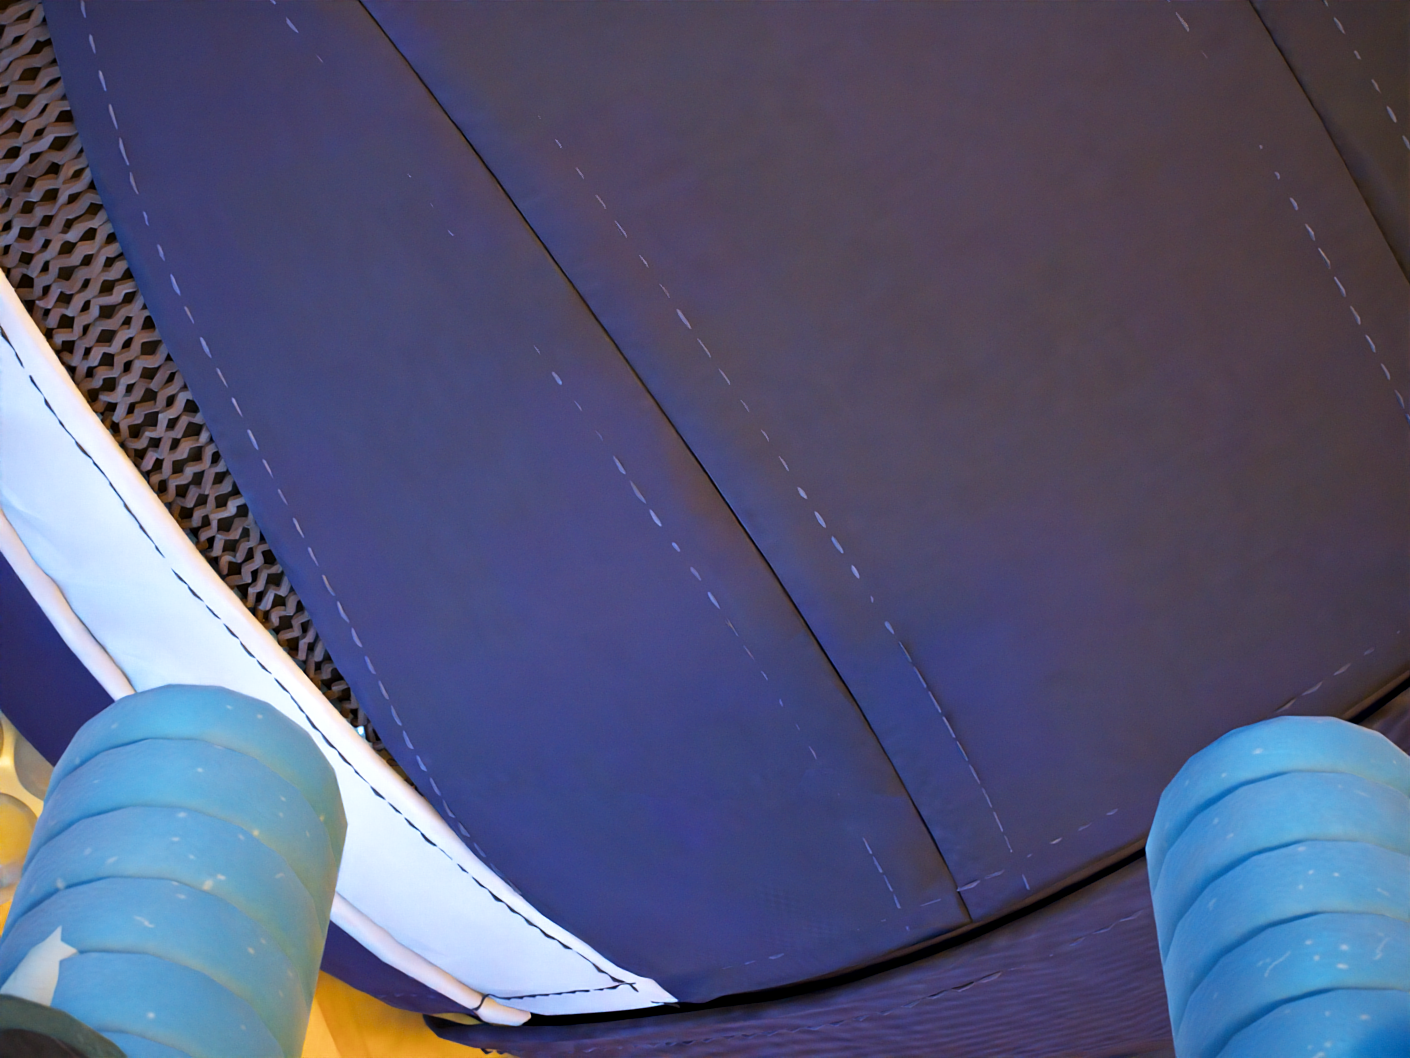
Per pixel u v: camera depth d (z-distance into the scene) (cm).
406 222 30.7
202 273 31.4
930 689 32.2
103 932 19.8
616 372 30.9
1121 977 34.8
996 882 33.5
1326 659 32.7
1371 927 20.0
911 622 31.8
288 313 31.3
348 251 30.9
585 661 32.2
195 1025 19.4
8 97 31.7
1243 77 30.7
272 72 30.6
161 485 33.1
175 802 20.8
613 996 36.1
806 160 30.4
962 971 34.2
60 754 37.8
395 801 34.2
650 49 30.2
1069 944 34.0
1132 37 30.4
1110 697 32.4
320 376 31.5
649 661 32.1
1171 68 30.5
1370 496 32.1
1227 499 31.7
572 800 33.3
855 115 30.3
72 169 31.6
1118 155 30.6
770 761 32.6
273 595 33.1
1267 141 30.8
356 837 35.2
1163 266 30.9
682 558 31.5
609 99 30.3
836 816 32.9
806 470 31.2
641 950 34.9
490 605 32.1
